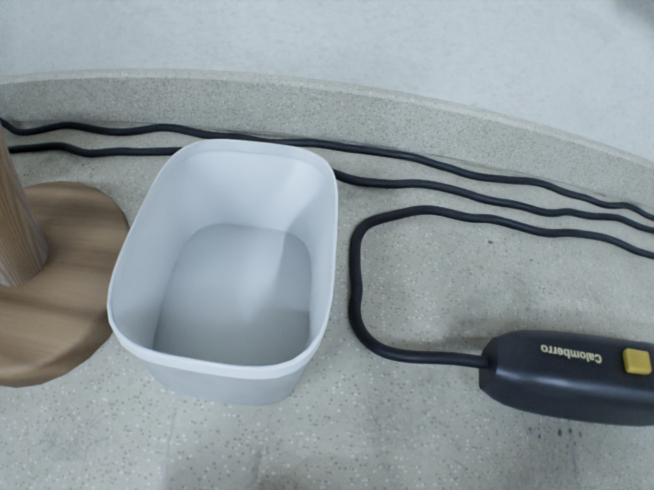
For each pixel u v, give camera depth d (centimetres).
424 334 24.2
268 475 18.0
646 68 27.8
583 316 26.4
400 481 18.5
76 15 27.5
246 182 25.7
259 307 23.9
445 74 31.7
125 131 32.6
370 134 34.6
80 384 19.2
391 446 19.7
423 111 32.6
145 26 29.0
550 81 30.7
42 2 26.0
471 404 21.6
